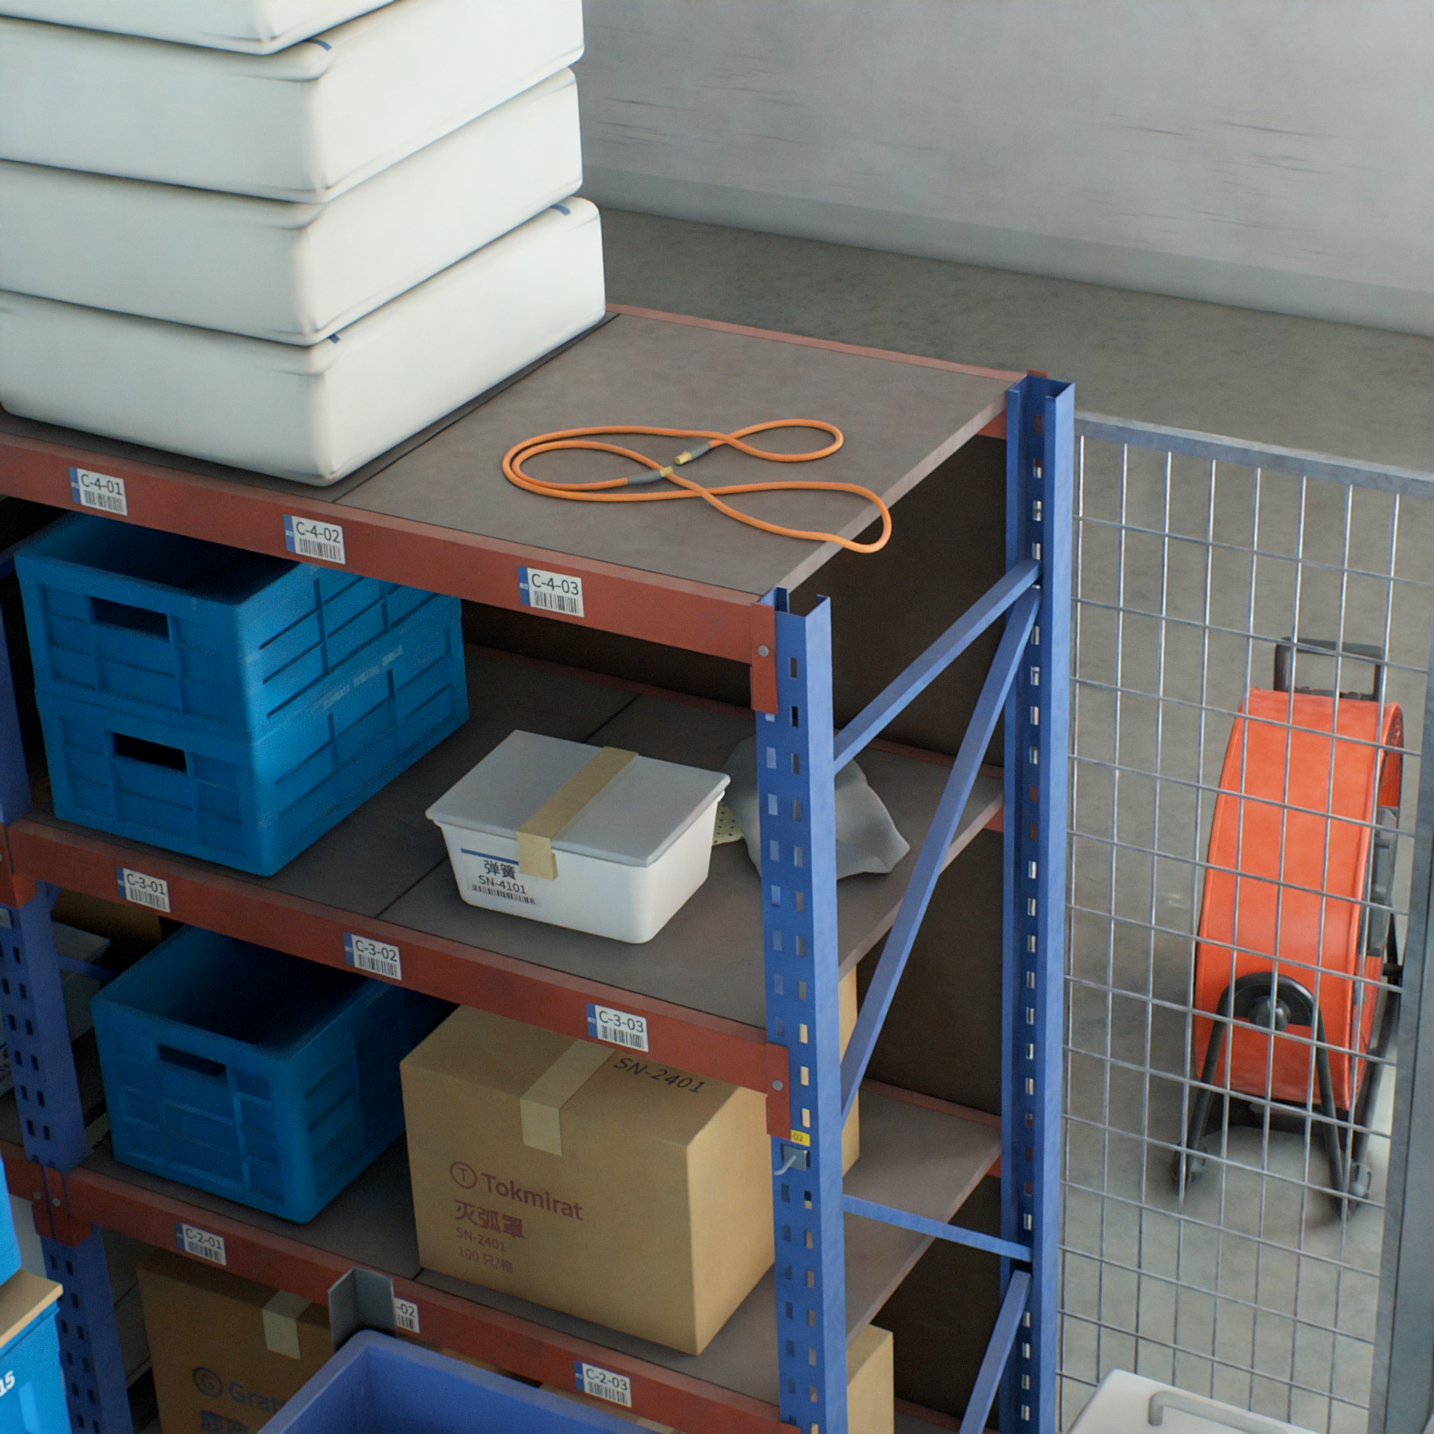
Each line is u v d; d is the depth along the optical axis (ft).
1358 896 15.323
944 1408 13.265
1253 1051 15.775
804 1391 10.722
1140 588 22.805
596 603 9.650
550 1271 11.345
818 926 9.820
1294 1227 16.257
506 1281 11.484
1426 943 11.264
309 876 11.123
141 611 11.656
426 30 10.074
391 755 11.669
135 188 10.045
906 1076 12.556
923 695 11.691
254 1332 12.354
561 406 10.749
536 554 9.726
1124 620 22.367
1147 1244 16.176
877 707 10.099
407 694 11.680
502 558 9.758
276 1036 12.953
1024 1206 12.522
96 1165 12.302
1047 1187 12.270
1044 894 11.604
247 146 9.718
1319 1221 16.293
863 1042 10.526
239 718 10.798
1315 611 22.388
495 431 10.579
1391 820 16.107
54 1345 6.300
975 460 11.128
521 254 10.863
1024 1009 12.083
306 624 11.005
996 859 11.857
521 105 10.790
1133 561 23.200
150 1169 12.181
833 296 28.149
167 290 10.106
